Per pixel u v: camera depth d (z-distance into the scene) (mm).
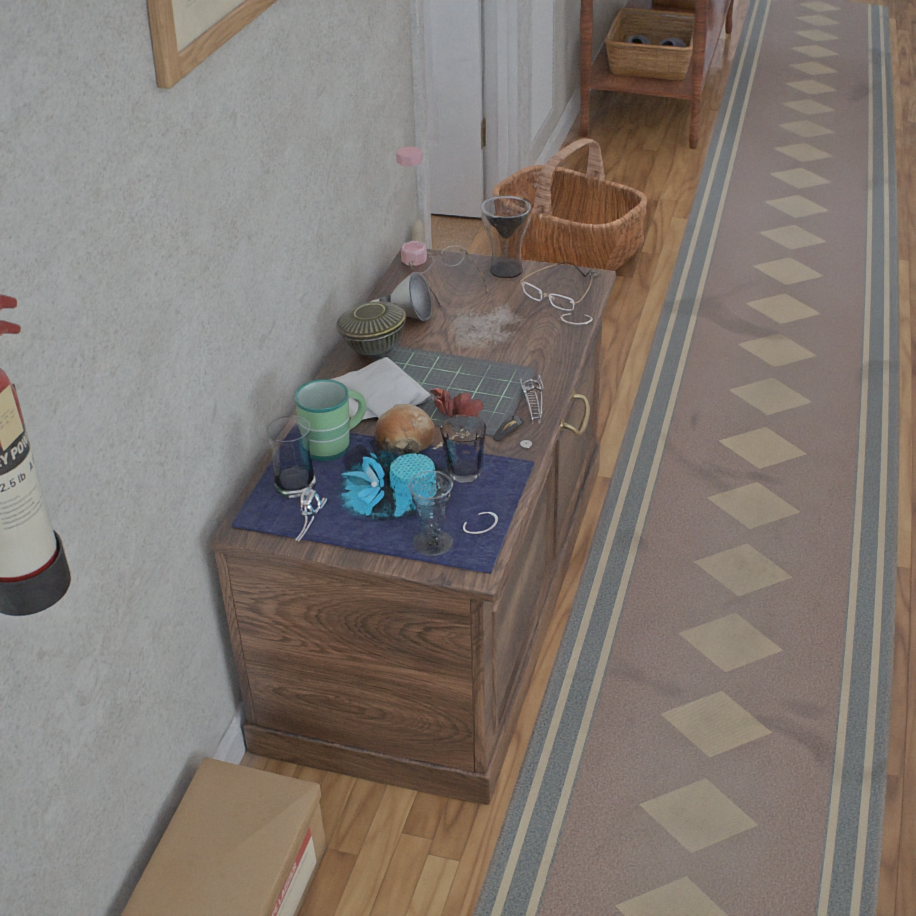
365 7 2433
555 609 2662
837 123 4635
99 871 1866
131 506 1834
